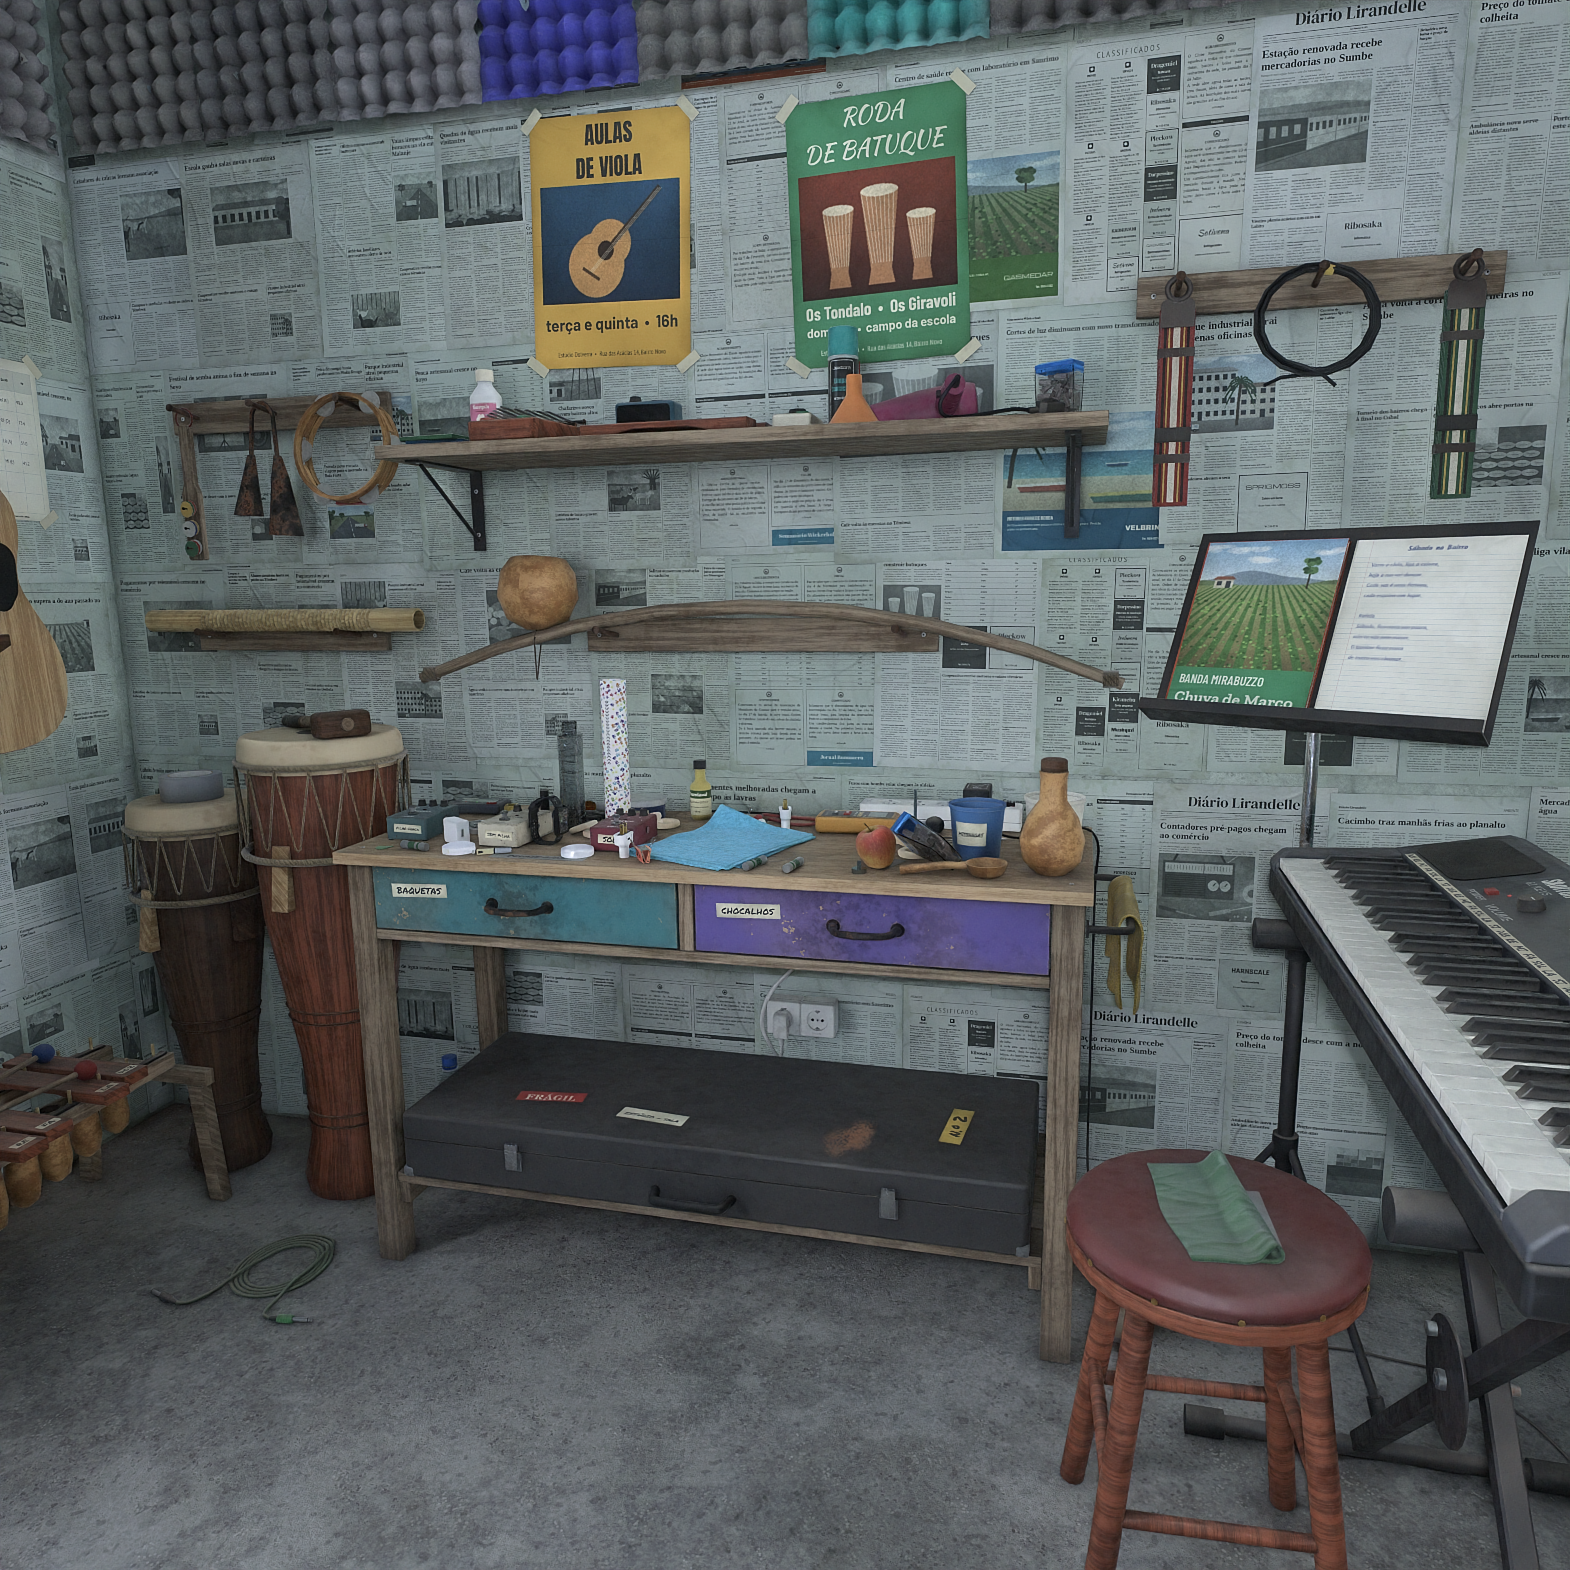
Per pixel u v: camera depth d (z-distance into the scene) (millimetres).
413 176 2070
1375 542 1616
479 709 2229
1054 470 1884
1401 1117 1927
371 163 2086
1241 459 1810
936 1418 1592
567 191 2002
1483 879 1298
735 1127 1854
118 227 2241
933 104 1829
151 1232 2079
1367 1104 1938
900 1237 1724
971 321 1875
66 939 2308
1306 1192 1291
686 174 1946
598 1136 1832
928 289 1881
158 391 2284
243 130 2116
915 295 1887
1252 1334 1107
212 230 2190
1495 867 1329
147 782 2462
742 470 2014
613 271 2007
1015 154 1814
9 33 2090
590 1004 2284
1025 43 1781
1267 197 1736
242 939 2198
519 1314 1831
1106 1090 2047
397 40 2014
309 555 2262
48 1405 1640
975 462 1913
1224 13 1706
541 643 2095
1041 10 1743
